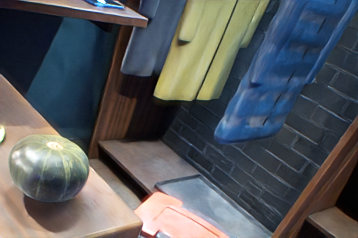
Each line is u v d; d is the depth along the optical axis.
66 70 1.867
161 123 2.445
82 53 1.856
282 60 1.374
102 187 0.419
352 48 1.556
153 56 1.870
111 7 1.344
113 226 0.373
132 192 2.155
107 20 1.295
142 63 1.867
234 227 1.941
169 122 2.392
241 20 1.678
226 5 1.579
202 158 2.257
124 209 0.399
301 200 1.343
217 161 2.181
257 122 1.581
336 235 1.371
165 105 2.369
